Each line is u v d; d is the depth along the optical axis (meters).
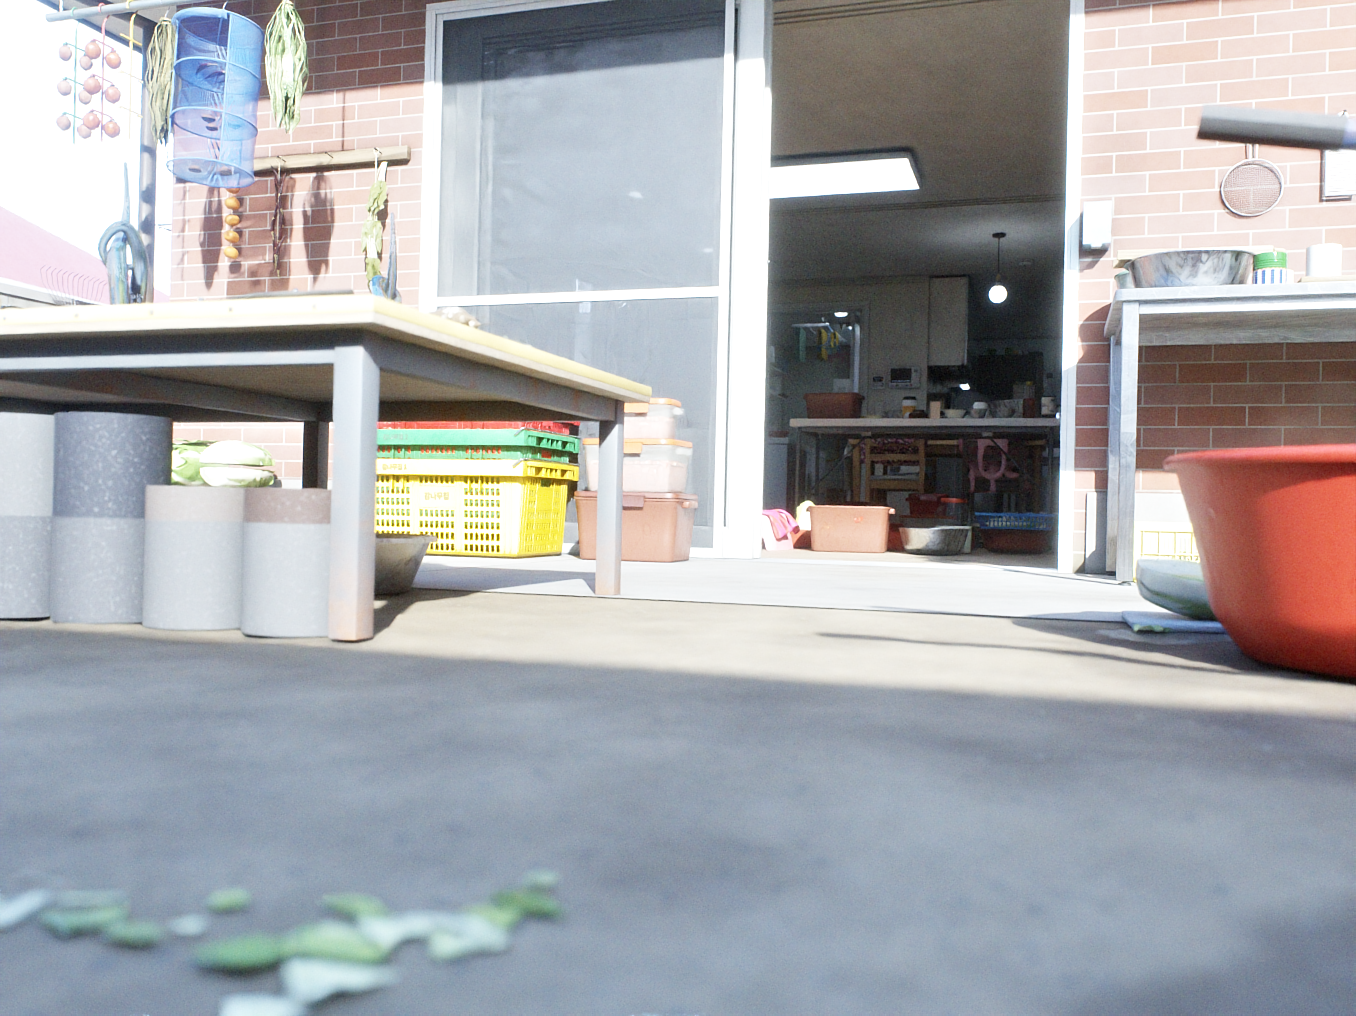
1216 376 3.534
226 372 1.935
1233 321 3.269
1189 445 3.556
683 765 0.778
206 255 4.689
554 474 3.914
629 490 3.781
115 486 1.541
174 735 0.838
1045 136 6.338
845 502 7.088
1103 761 0.819
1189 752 0.872
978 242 8.809
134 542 1.556
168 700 0.984
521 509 3.731
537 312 4.250
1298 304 2.892
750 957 0.435
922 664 1.335
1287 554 1.259
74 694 0.986
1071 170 3.669
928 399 10.217
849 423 6.731
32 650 1.292
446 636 1.526
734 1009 0.389
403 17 4.419
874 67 5.418
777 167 6.807
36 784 0.673
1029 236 8.585
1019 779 0.769
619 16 4.184
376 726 0.896
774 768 0.770
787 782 0.736
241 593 1.522
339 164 4.475
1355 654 1.230
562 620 1.780
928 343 10.063
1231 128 1.094
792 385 14.488
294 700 0.984
